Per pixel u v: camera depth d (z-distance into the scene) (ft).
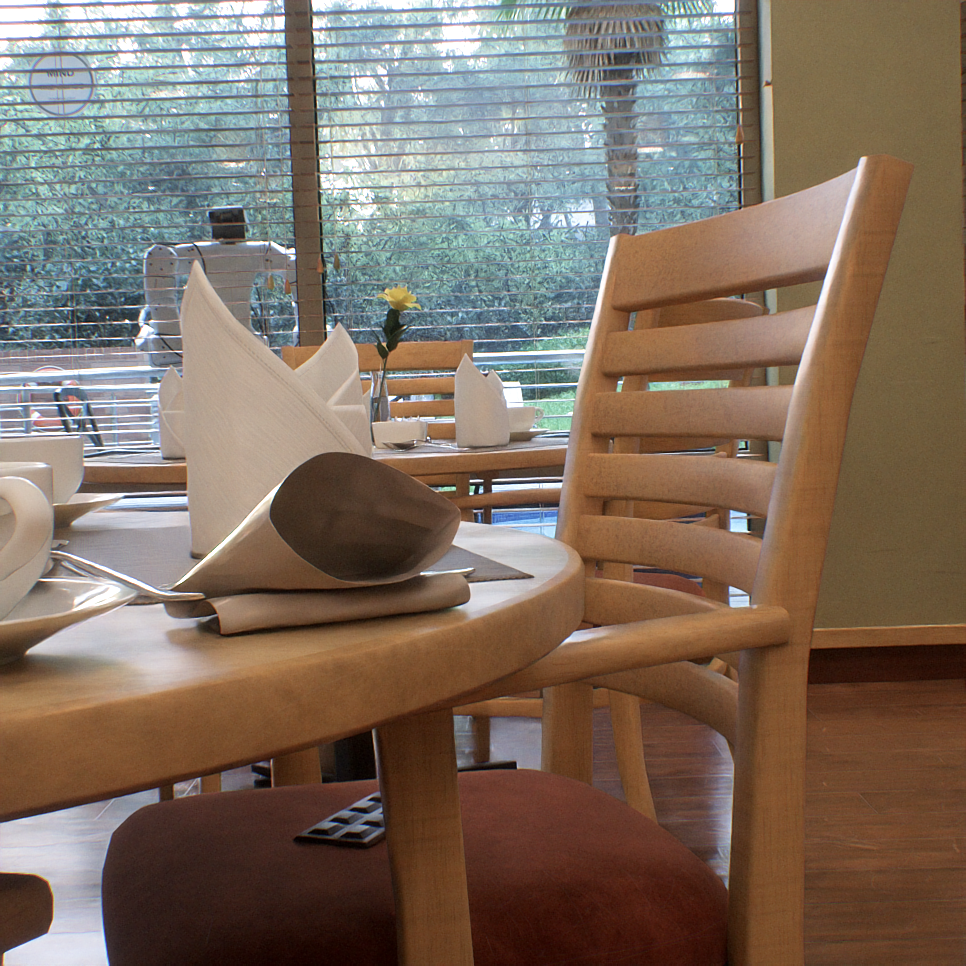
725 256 4.087
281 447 2.746
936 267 13.116
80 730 1.467
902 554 13.252
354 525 2.063
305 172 13.674
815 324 3.255
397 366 12.233
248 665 1.652
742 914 3.270
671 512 7.978
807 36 13.006
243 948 3.012
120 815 9.801
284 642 1.803
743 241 4.008
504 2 50.186
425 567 1.941
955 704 12.228
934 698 12.485
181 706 1.543
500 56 13.354
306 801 4.018
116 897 3.568
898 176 3.182
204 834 3.757
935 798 9.495
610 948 3.187
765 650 3.223
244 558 1.868
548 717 4.519
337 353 3.022
